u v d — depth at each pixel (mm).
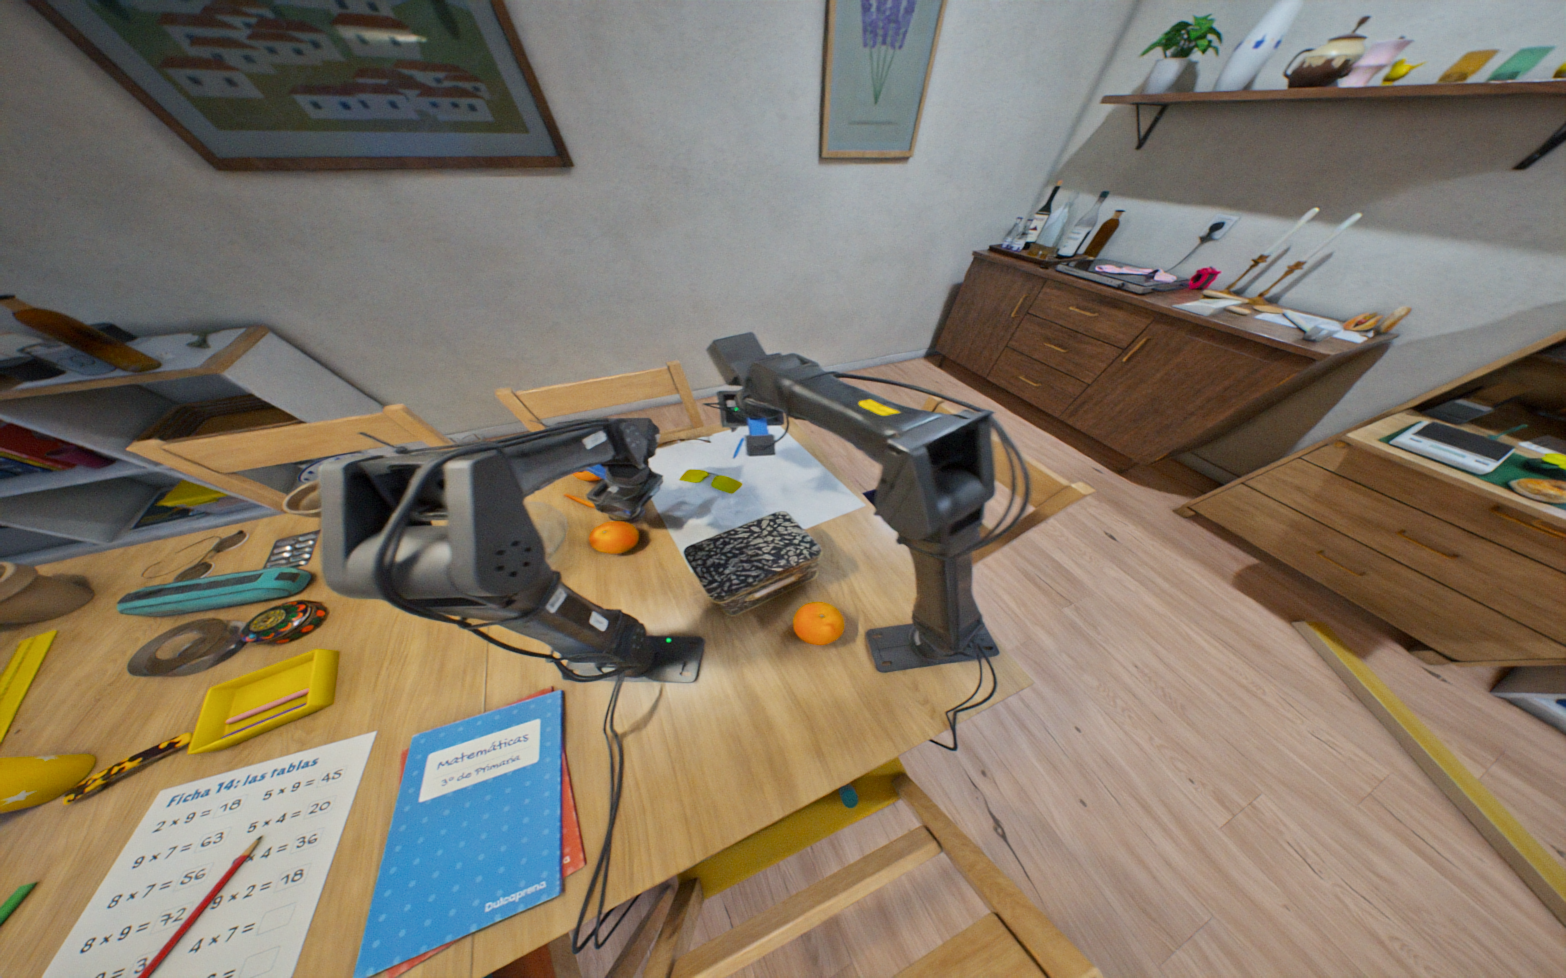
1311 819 903
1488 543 982
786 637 537
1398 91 939
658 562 625
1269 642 1216
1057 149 1731
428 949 325
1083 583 1363
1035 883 820
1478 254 1036
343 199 1076
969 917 783
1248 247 1386
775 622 553
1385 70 1037
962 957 291
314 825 387
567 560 625
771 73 1176
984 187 1759
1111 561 1434
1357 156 1127
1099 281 1513
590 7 955
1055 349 1768
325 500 204
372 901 344
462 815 388
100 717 454
